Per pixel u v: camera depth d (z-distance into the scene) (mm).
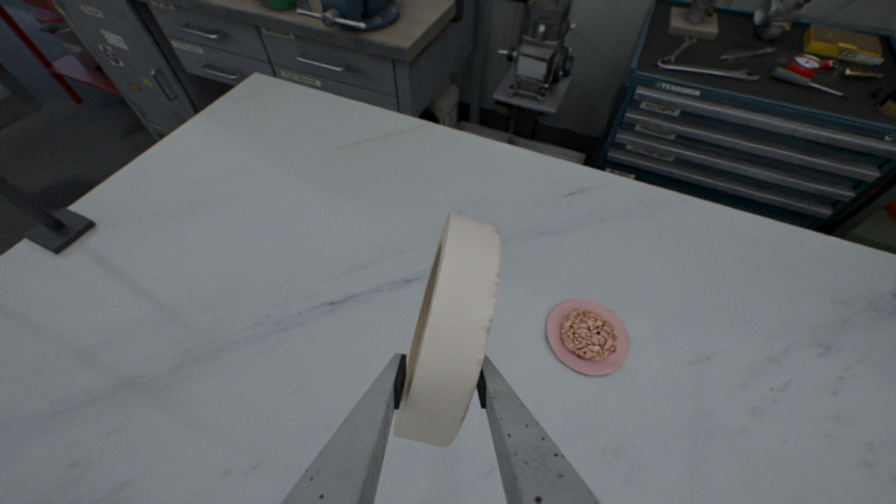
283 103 730
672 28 1035
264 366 433
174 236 542
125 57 1488
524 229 550
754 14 1013
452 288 146
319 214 566
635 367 433
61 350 444
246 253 525
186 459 379
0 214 1755
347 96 1159
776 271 509
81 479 368
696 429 395
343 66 1049
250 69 1247
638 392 417
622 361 430
